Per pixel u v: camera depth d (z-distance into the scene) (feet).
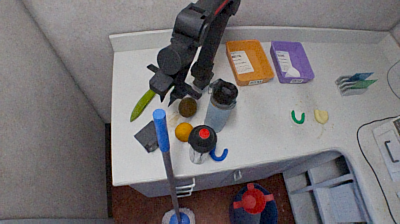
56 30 2.609
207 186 4.409
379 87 3.557
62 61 3.151
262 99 3.114
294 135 2.923
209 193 5.281
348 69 3.634
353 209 3.348
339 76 3.522
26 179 1.995
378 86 3.564
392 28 3.792
